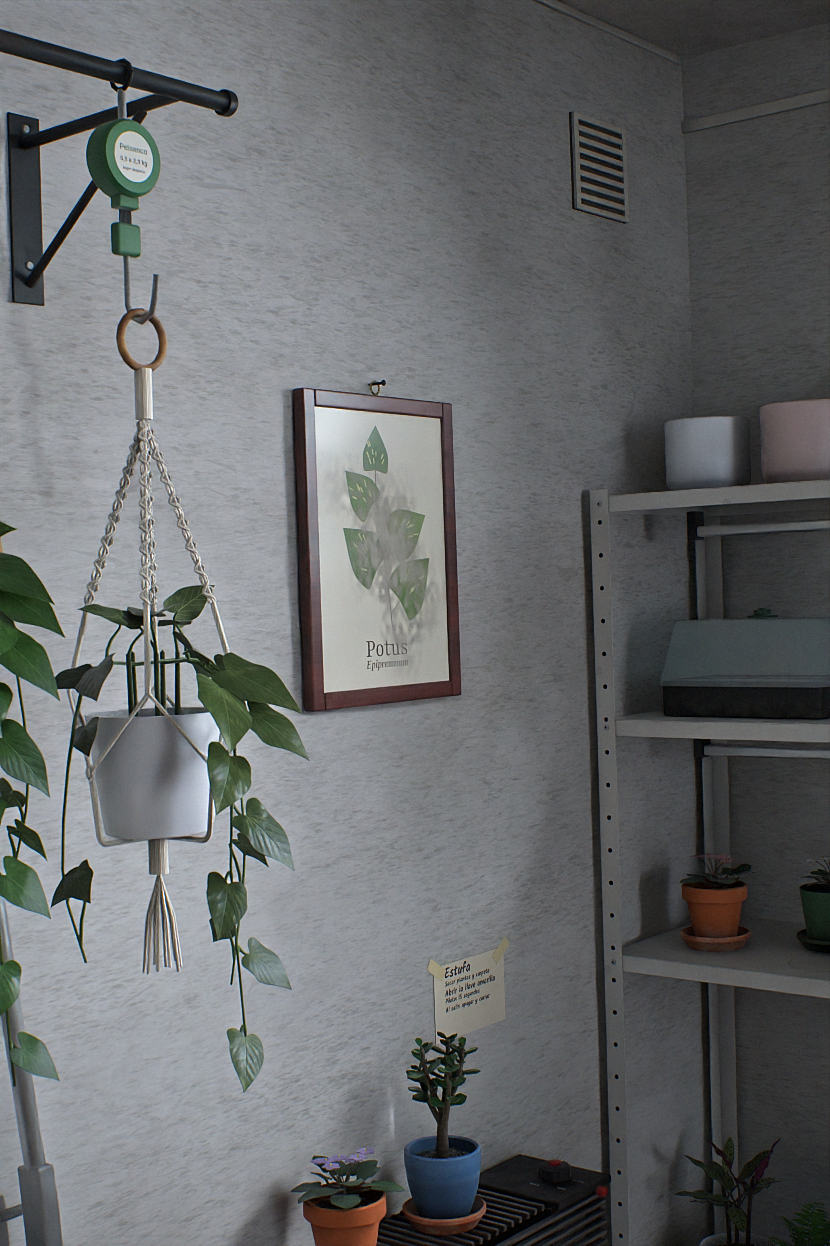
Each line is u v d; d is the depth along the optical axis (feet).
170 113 6.257
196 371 6.344
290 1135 6.673
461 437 7.623
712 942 8.244
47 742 5.767
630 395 8.762
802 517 8.888
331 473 6.853
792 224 8.862
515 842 7.898
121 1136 5.990
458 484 7.600
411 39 7.388
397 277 7.285
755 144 8.982
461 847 7.574
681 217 9.214
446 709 7.504
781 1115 9.079
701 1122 9.230
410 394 7.342
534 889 8.013
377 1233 6.466
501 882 7.807
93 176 4.940
